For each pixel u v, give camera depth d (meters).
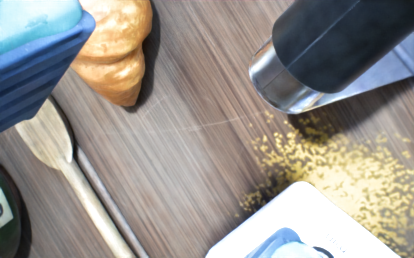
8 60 0.110
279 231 0.119
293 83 0.265
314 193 0.372
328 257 0.348
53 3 0.118
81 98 0.456
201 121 0.408
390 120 0.342
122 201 0.470
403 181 0.350
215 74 0.390
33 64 0.115
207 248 0.442
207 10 0.378
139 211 0.465
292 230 0.120
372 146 0.353
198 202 0.432
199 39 0.387
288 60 0.259
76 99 0.459
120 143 0.451
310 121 0.367
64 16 0.118
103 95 0.396
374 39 0.243
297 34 0.254
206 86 0.396
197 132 0.412
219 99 0.395
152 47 0.408
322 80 0.259
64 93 0.463
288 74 0.264
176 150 0.427
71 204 0.501
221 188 0.418
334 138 0.363
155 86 0.417
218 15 0.375
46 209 0.519
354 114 0.352
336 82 0.260
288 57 0.259
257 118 0.385
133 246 0.481
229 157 0.406
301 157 0.378
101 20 0.358
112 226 0.473
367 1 0.235
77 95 0.457
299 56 0.256
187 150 0.422
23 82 0.119
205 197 0.428
